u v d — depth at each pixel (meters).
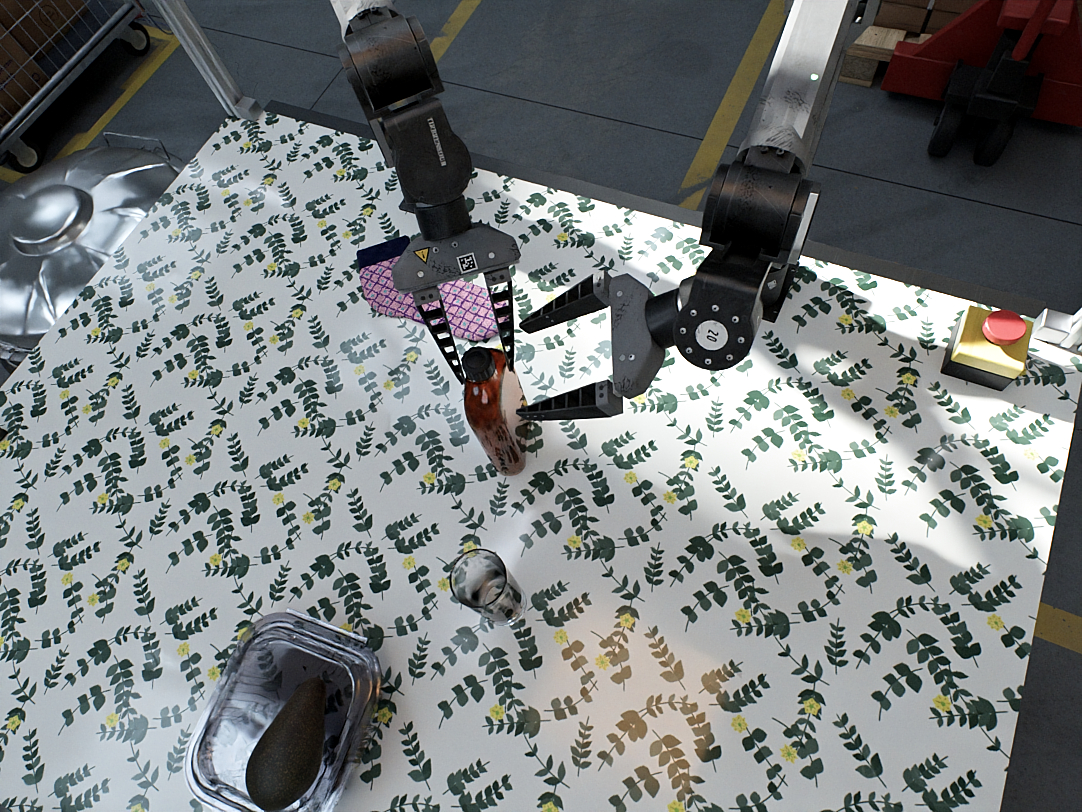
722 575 0.762
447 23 2.626
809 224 0.763
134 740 0.772
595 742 0.707
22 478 0.947
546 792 0.693
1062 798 1.331
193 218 1.122
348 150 1.141
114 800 0.747
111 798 0.749
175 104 2.642
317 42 2.687
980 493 0.761
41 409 0.994
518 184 1.056
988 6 1.763
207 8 2.892
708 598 0.753
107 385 0.997
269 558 0.845
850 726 0.682
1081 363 0.810
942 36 1.874
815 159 2.094
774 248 0.533
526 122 2.336
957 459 0.781
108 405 0.981
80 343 1.039
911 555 0.743
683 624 0.745
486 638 0.767
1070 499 1.567
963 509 0.756
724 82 2.288
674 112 2.260
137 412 0.968
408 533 0.834
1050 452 0.770
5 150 2.410
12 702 0.811
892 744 0.670
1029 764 1.362
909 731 0.673
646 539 0.791
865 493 0.779
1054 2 1.507
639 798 0.680
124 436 0.954
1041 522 0.739
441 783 0.710
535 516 0.821
